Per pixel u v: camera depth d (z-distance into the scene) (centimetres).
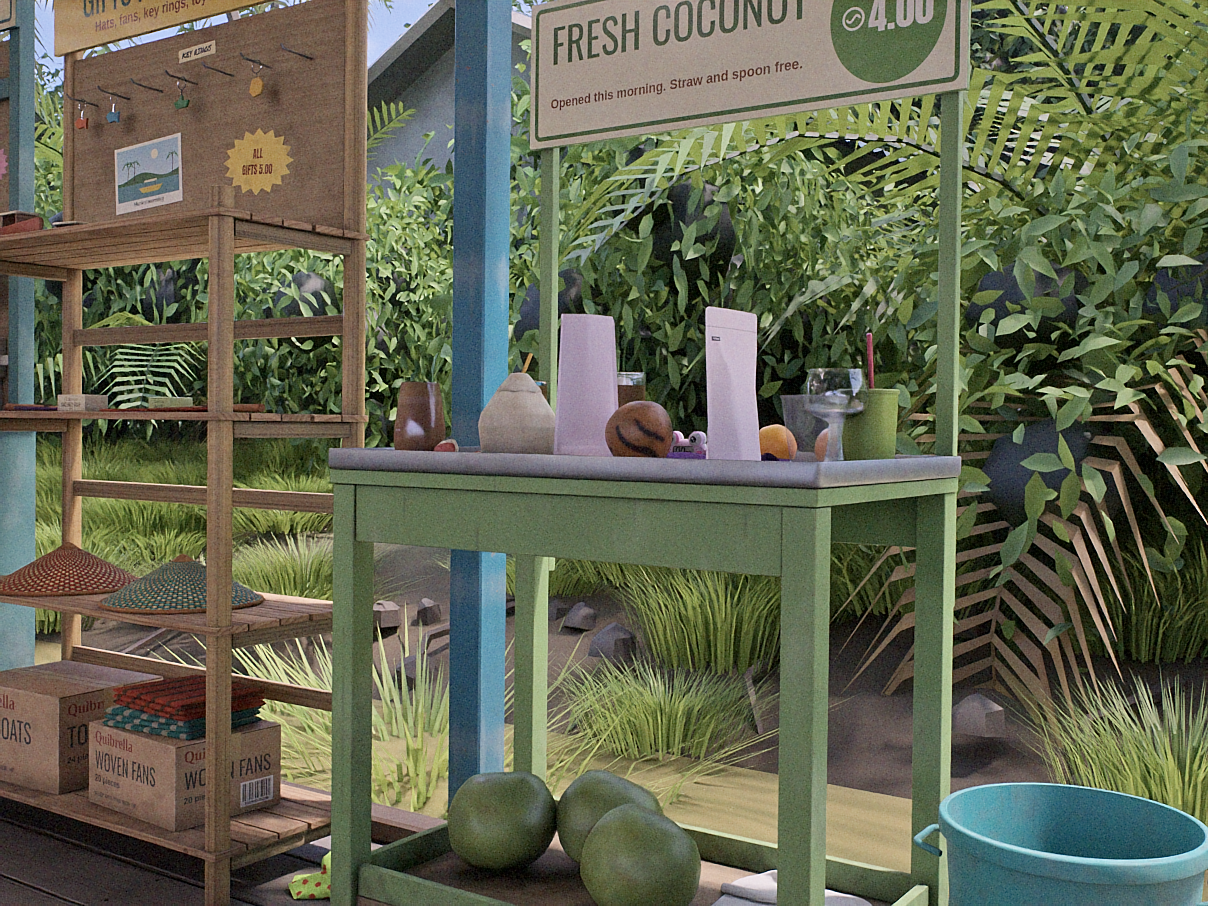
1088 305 514.3
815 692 144.9
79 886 233.5
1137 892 138.4
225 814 223.7
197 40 274.6
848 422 177.4
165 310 1073.8
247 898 228.3
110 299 1146.8
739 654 546.7
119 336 291.5
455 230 241.1
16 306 315.6
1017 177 602.5
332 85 251.5
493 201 239.3
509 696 561.7
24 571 266.1
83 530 881.1
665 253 746.8
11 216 271.2
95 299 1143.8
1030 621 500.1
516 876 196.2
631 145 701.0
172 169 279.7
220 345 221.3
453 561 242.2
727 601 558.2
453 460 173.5
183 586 243.1
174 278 1113.7
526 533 168.0
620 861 174.6
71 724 257.9
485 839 191.1
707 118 206.4
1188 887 141.3
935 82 184.9
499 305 241.4
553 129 223.9
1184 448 452.6
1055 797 167.1
